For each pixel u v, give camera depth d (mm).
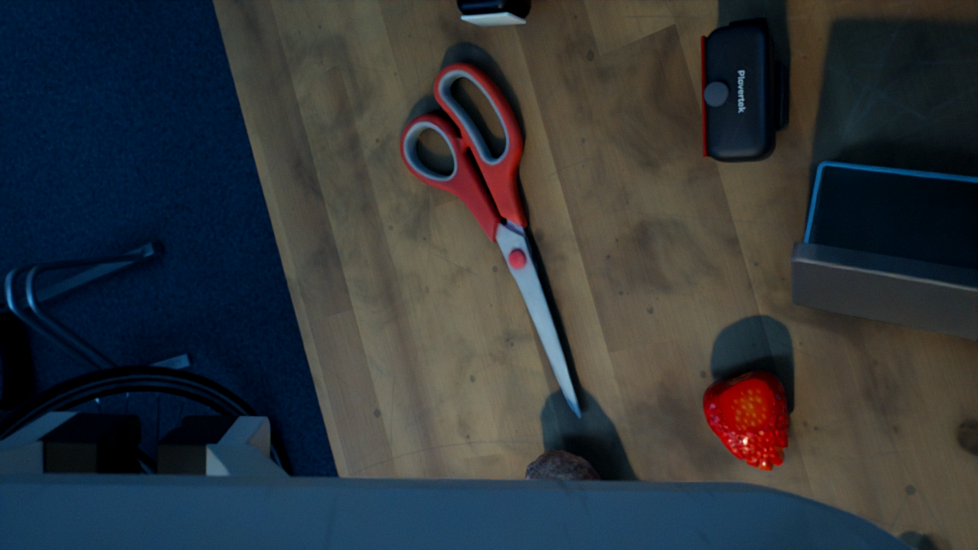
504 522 76
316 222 480
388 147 446
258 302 1637
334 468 1574
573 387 401
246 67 497
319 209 477
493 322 422
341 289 475
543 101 394
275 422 1648
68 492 76
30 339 2097
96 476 82
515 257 398
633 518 78
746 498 84
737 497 84
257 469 104
